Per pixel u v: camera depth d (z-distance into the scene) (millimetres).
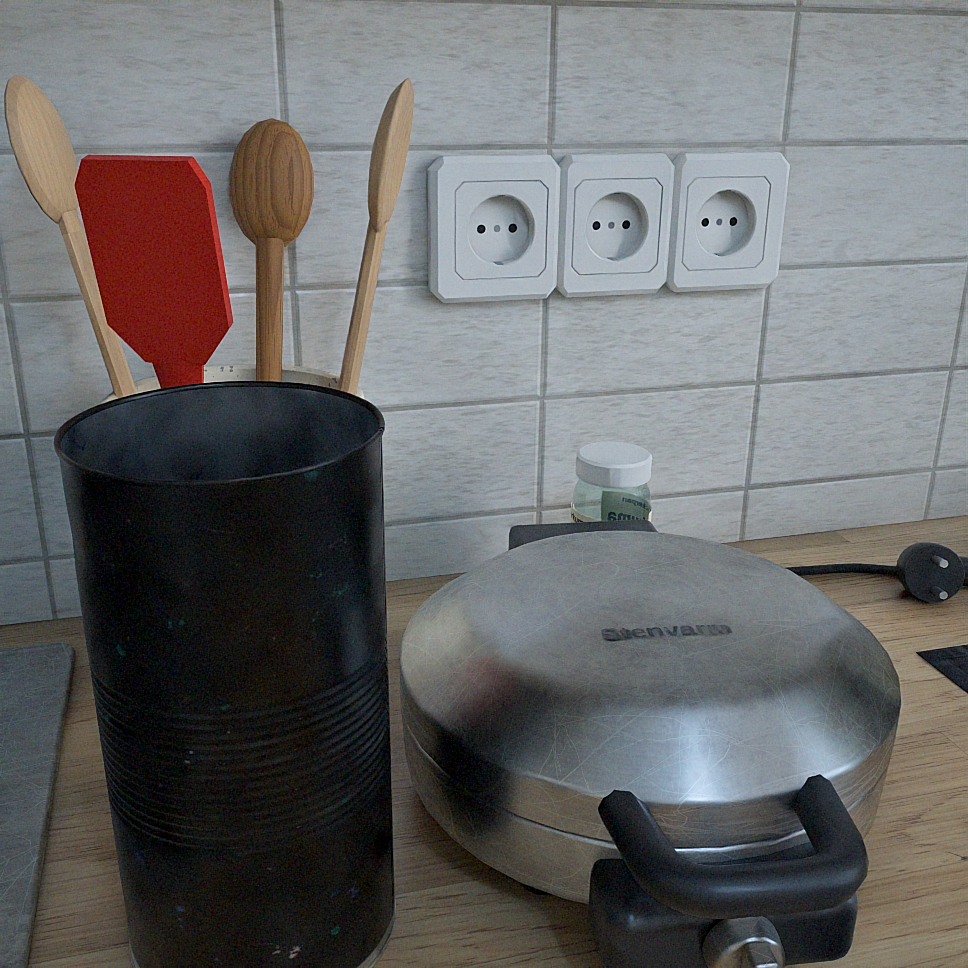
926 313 715
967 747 516
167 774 328
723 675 397
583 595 452
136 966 381
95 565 312
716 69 616
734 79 621
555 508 691
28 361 572
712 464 712
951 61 654
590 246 633
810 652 414
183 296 425
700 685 391
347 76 564
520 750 382
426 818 464
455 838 417
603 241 634
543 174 600
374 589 341
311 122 567
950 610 648
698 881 324
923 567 648
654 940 353
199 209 403
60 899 417
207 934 349
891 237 687
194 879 341
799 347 698
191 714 318
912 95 655
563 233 617
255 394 383
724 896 321
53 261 558
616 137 615
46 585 619
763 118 635
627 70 603
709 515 726
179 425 379
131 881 359
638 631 424
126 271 422
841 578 688
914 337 719
